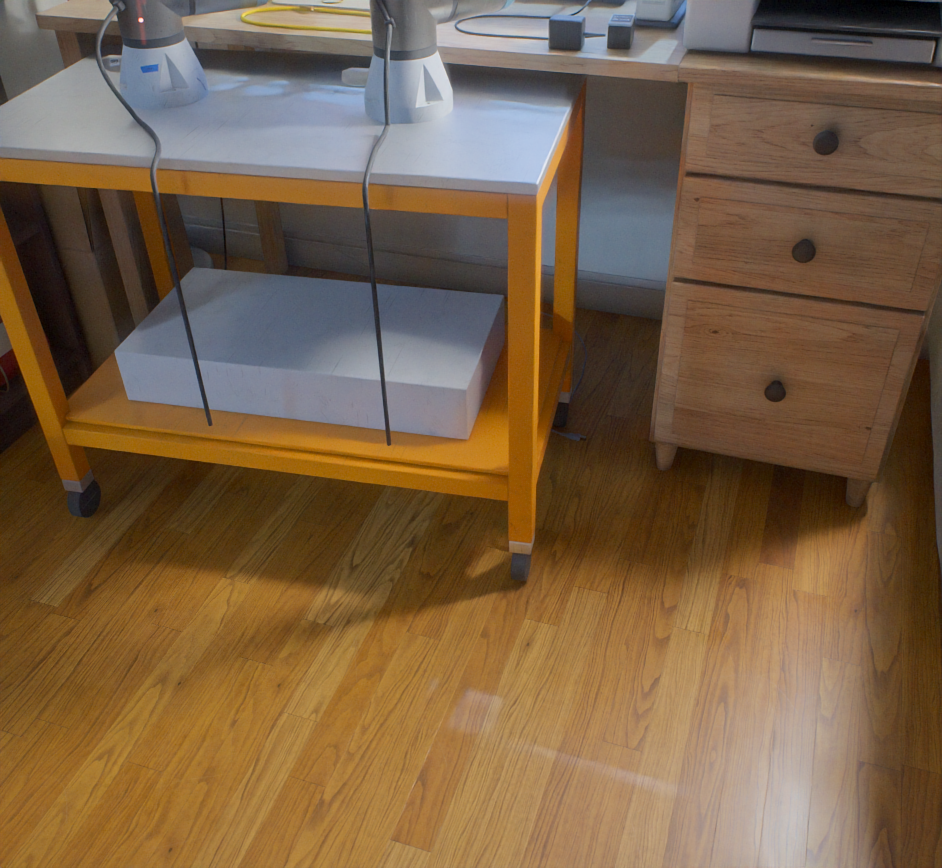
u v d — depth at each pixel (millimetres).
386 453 1559
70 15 1644
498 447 1565
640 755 1366
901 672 1469
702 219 1504
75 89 1521
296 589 1631
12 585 1653
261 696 1460
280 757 1376
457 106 1423
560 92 1461
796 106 1362
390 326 1672
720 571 1643
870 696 1436
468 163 1253
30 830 1296
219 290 1785
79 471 1716
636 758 1362
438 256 2393
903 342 1518
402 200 1255
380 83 1357
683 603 1588
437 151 1287
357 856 1257
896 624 1543
